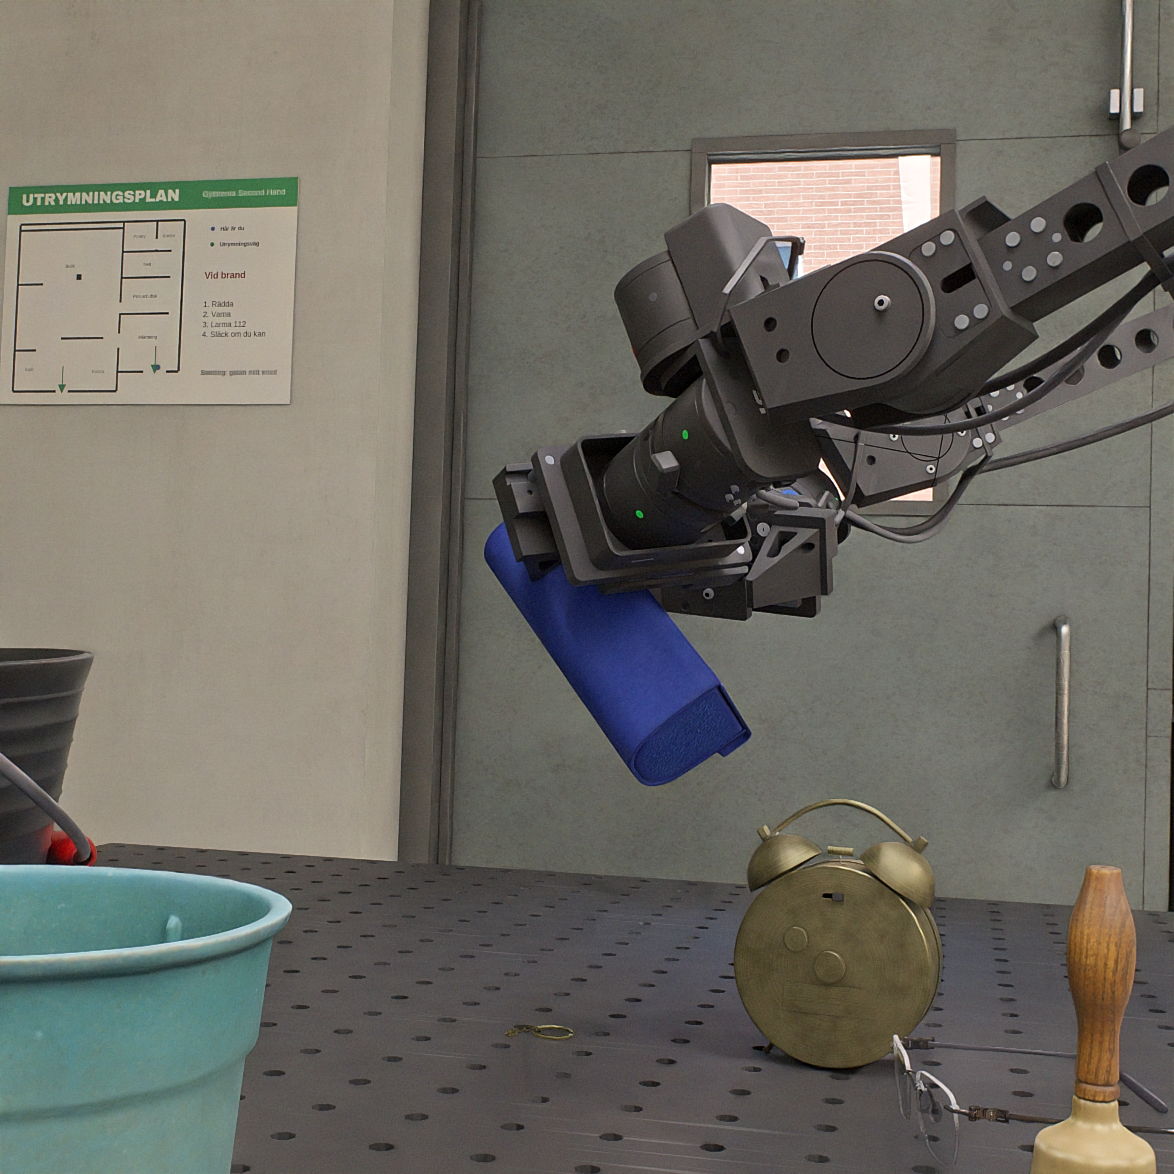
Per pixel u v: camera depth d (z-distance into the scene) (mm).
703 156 2133
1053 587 2014
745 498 712
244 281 2056
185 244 2077
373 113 2033
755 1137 775
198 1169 428
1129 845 1980
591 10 2180
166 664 2058
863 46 2098
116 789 2065
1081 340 652
